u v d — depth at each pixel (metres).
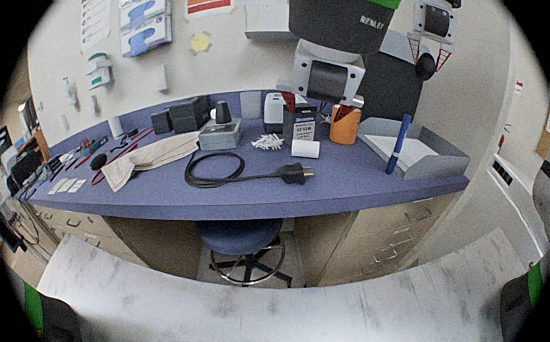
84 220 0.284
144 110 0.599
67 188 0.254
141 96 0.575
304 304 0.150
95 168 0.318
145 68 0.500
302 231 0.910
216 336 0.116
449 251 0.576
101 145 0.517
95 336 0.059
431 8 0.084
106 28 0.292
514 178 0.215
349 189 0.276
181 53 0.503
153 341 0.092
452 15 0.071
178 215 0.255
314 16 0.088
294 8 0.093
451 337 0.066
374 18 0.074
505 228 0.222
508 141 0.497
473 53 0.166
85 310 0.078
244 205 0.251
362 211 0.322
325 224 0.531
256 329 0.127
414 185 0.283
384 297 0.143
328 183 0.290
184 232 0.780
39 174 0.316
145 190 0.268
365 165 0.342
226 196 0.261
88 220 0.284
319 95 0.158
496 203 0.307
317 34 0.102
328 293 0.159
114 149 0.410
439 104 0.384
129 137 0.554
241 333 0.122
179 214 0.254
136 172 0.318
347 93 0.167
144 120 0.628
